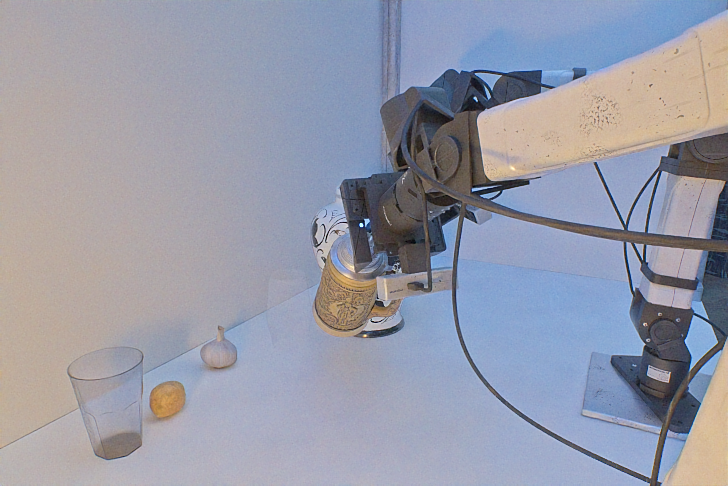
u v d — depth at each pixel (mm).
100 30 647
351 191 564
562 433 634
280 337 918
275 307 1066
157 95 740
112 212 698
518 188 1314
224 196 895
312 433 636
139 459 583
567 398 715
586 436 628
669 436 622
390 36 1360
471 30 1281
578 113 309
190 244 836
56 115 611
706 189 604
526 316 1017
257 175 968
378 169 1443
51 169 614
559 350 866
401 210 503
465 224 1411
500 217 1356
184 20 765
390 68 1372
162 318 802
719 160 578
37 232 608
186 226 824
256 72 928
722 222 3766
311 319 1002
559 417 669
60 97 612
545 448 605
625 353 853
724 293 3398
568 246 1285
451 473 563
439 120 455
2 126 557
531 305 1078
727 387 254
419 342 899
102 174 677
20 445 605
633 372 748
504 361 827
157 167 757
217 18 825
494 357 841
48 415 648
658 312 653
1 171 563
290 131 1045
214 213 878
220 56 842
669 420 335
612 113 289
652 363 682
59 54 604
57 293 640
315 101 1113
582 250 1270
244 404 700
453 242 1441
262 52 935
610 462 377
